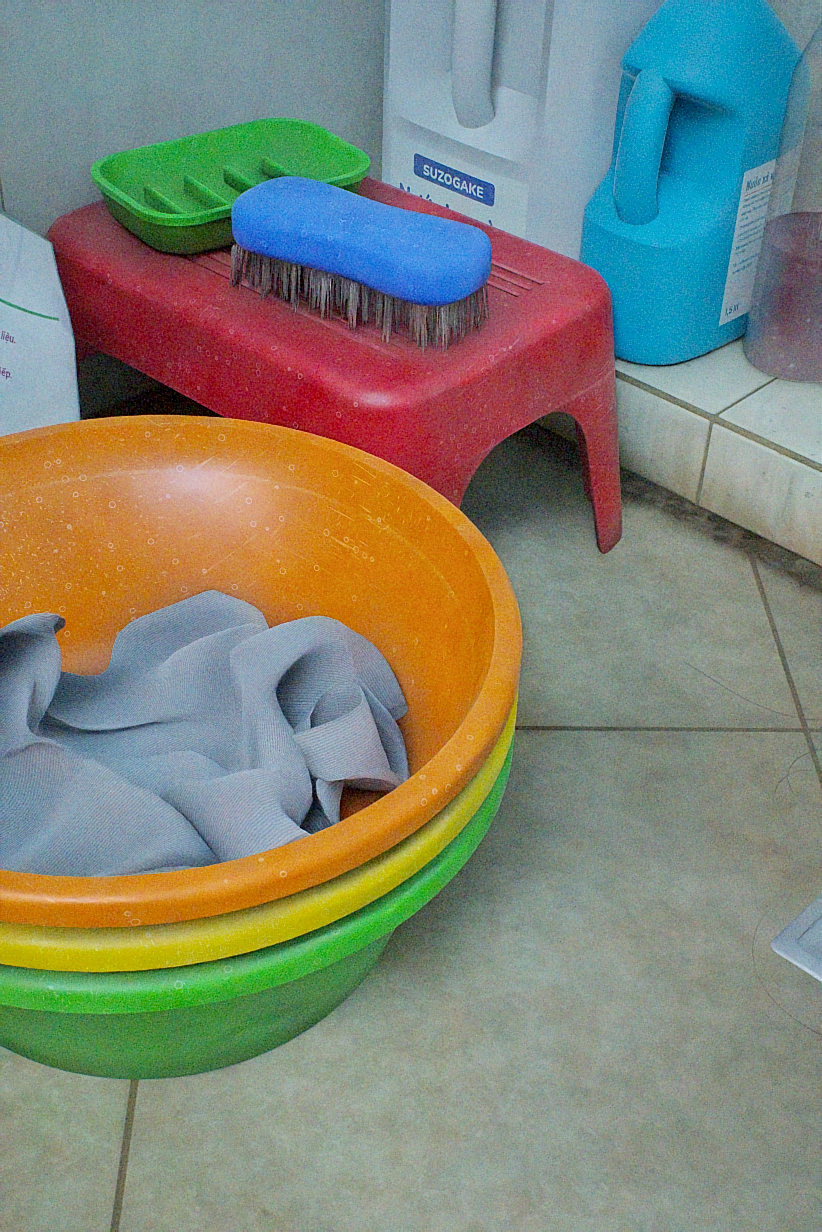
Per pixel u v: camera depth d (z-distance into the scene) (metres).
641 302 0.912
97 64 0.869
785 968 0.671
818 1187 0.591
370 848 0.521
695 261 0.898
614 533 0.899
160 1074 0.611
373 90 1.032
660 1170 0.595
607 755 0.769
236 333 0.770
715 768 0.764
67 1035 0.581
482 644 0.612
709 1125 0.610
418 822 0.533
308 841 0.514
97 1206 0.577
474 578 0.635
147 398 1.008
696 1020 0.648
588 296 0.808
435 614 0.661
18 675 0.665
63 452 0.703
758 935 0.684
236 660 0.665
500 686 0.576
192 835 0.612
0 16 0.814
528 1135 0.605
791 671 0.822
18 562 0.706
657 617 0.854
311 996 0.602
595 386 0.830
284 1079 0.621
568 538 0.908
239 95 0.952
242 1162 0.592
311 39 0.974
